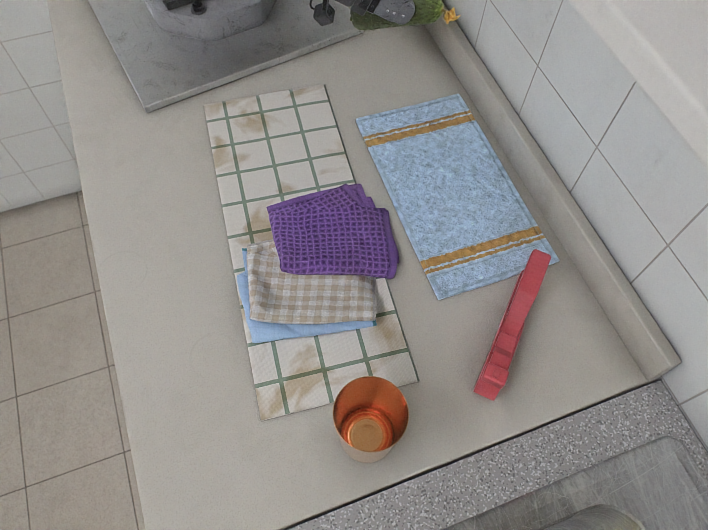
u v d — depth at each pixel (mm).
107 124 921
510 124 865
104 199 853
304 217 821
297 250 776
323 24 897
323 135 917
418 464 684
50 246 1840
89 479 1512
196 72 958
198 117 932
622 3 325
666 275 678
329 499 664
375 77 983
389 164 890
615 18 324
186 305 775
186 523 648
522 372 741
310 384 723
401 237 833
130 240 821
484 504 665
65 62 984
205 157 894
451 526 652
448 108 947
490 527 651
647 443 700
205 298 780
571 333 768
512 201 862
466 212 851
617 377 740
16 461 1529
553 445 698
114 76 971
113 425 1579
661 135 620
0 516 1465
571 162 787
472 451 694
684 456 691
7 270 1796
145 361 737
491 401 722
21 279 1782
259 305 734
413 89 972
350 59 1002
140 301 776
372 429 701
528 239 831
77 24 1029
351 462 683
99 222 834
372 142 910
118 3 1035
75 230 1870
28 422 1578
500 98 885
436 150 905
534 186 854
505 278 803
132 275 794
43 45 1472
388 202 861
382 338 756
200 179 874
